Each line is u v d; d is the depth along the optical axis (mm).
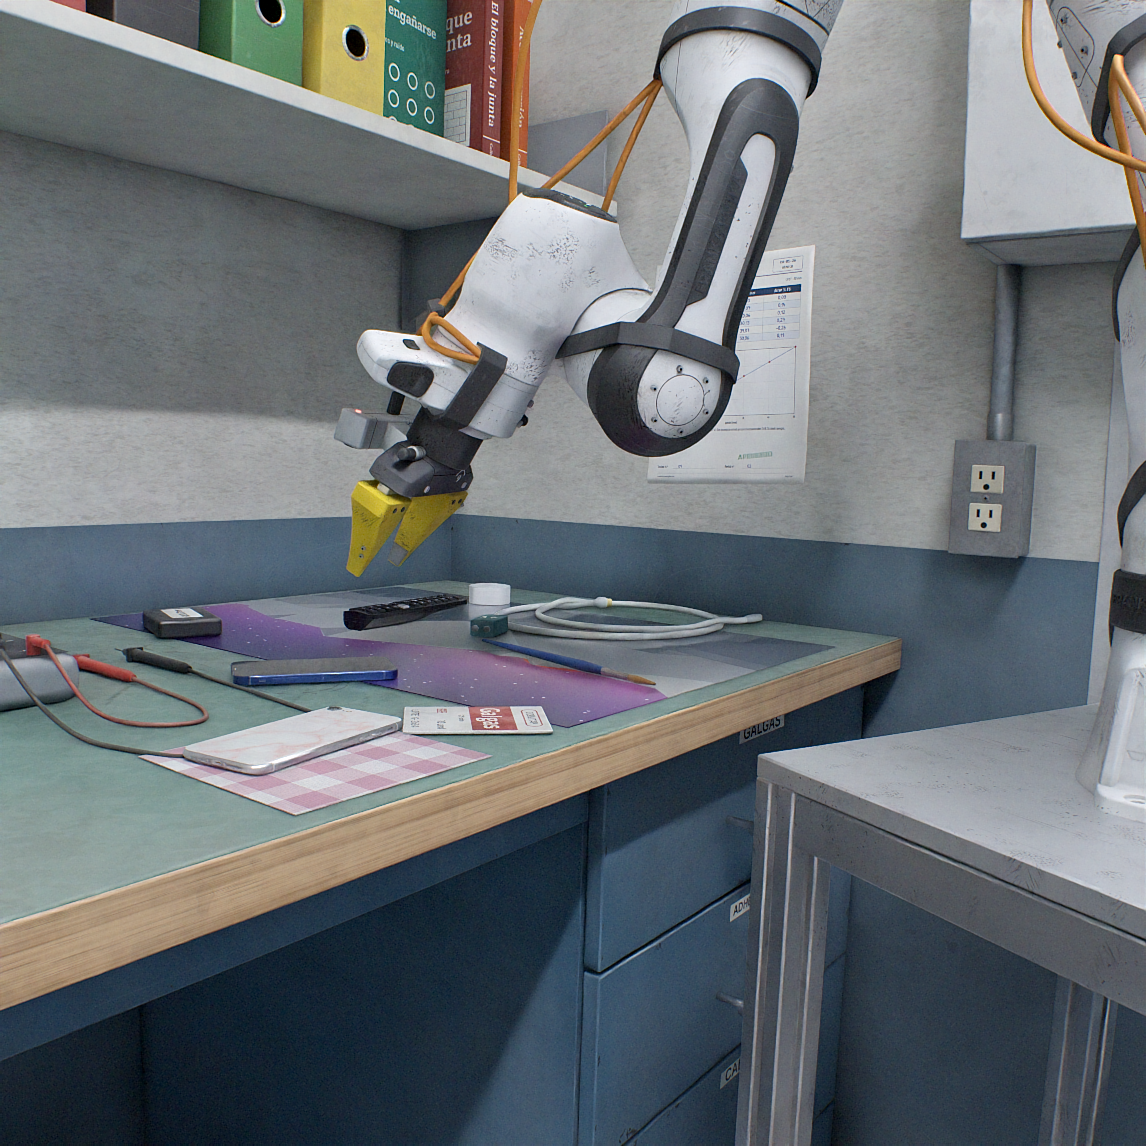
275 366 1310
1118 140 590
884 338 1166
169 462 1205
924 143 1123
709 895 930
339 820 531
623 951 824
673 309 693
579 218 722
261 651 962
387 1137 962
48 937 411
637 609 1328
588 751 700
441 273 1428
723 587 1311
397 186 1220
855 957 1235
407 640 1045
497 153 1259
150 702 759
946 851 583
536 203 725
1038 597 1084
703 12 686
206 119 980
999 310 1064
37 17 750
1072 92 891
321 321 1361
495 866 853
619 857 806
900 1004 1204
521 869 836
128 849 477
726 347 711
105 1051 1196
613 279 773
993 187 938
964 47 1089
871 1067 1230
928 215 1126
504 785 633
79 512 1123
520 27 1270
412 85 1212
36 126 1002
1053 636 1077
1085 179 890
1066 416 1056
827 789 667
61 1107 1156
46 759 609
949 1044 1170
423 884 653
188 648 972
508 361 750
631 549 1391
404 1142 948
